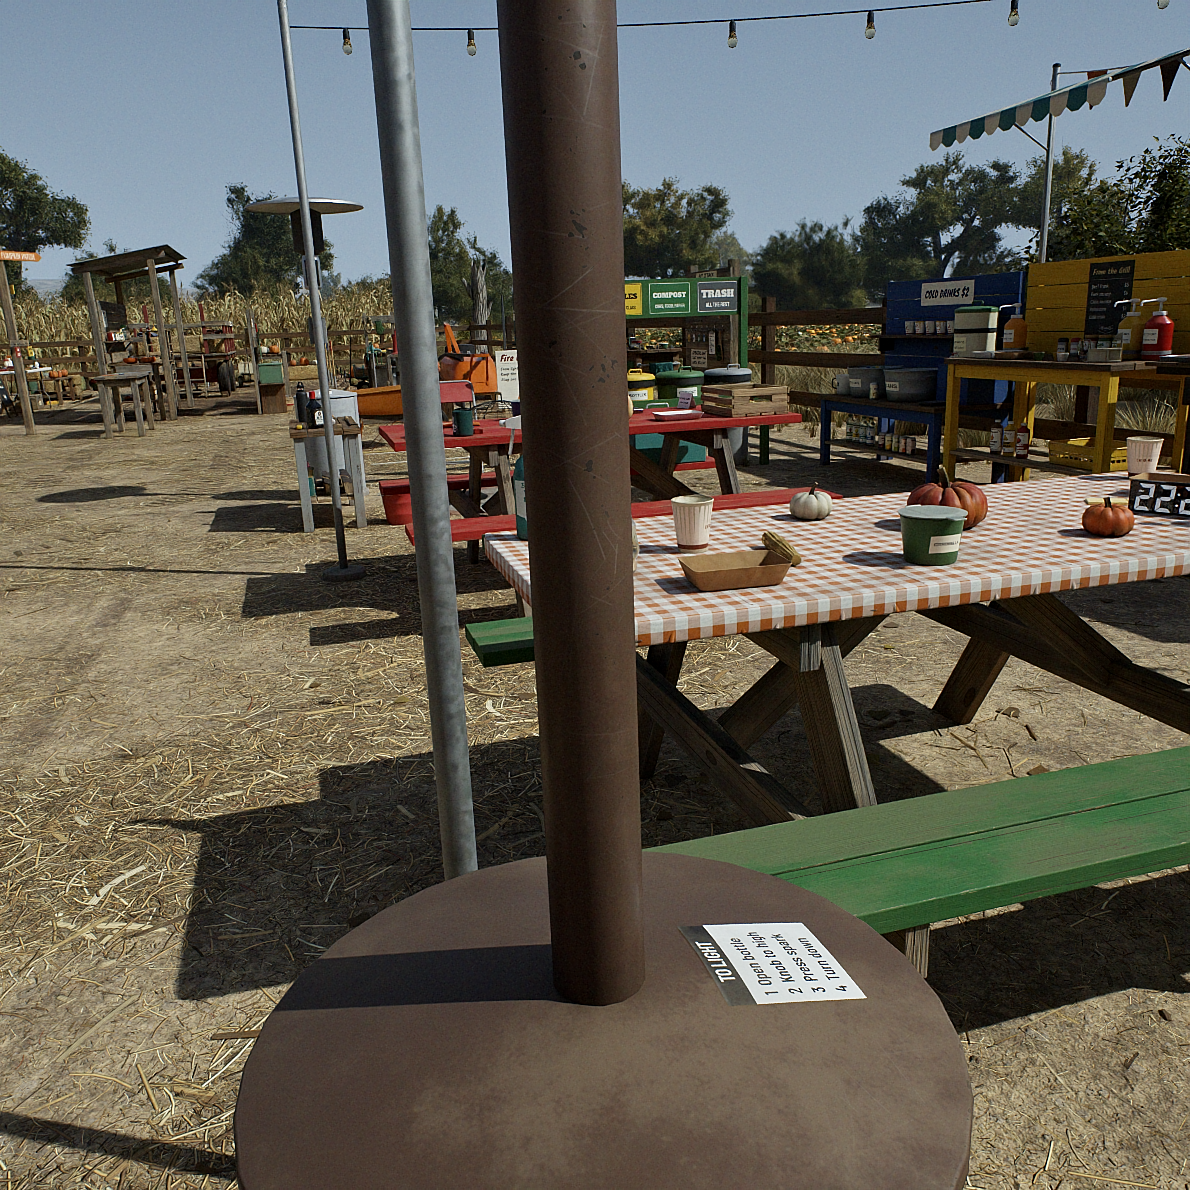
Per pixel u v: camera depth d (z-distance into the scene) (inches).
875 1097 22.49
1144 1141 57.82
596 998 24.07
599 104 19.09
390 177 39.75
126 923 83.40
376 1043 24.41
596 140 19.19
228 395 790.46
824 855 55.90
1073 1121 59.43
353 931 30.15
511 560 74.92
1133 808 59.74
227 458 395.50
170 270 663.79
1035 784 63.17
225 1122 61.90
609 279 20.01
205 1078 65.63
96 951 79.74
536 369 20.36
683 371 313.04
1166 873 84.66
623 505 21.39
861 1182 20.46
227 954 78.68
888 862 54.96
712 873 32.07
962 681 114.77
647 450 204.75
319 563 210.14
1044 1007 69.14
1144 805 60.04
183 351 677.97
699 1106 21.72
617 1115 21.48
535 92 18.82
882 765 106.80
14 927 83.46
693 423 169.69
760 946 27.21
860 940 28.51
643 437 203.81
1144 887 82.77
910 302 300.44
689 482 294.33
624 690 22.38
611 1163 20.53
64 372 807.04
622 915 23.68
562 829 23.11
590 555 21.18
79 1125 62.12
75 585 199.55
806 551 74.07
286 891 87.23
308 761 113.46
